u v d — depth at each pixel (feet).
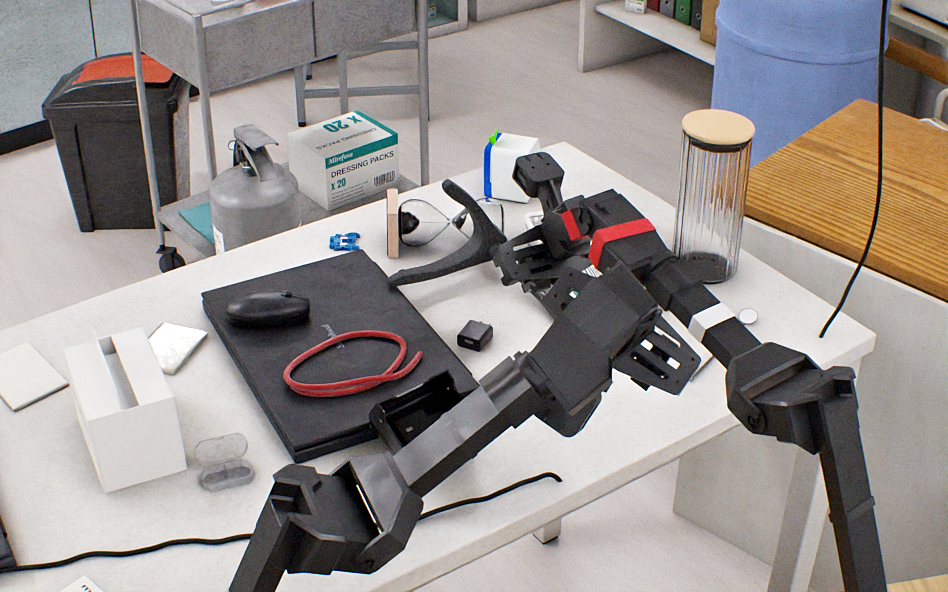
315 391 4.985
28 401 5.072
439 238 6.221
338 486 3.428
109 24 13.583
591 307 3.290
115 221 12.149
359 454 4.847
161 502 4.594
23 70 13.195
